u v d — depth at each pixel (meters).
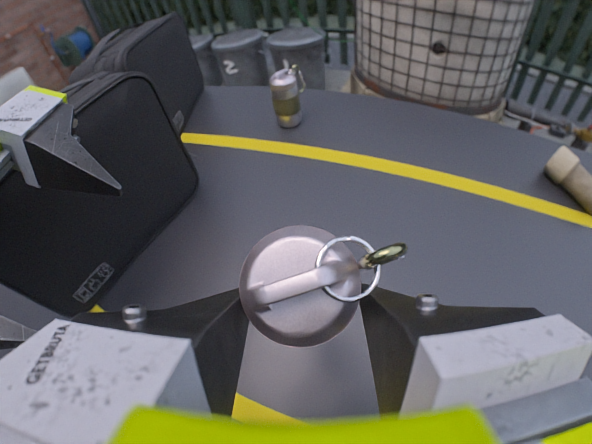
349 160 0.357
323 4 1.660
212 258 0.299
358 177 0.338
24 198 0.170
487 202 0.292
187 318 0.062
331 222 0.306
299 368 0.224
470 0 0.455
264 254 0.084
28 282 0.195
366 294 0.076
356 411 0.196
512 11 0.458
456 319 0.054
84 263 0.246
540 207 0.275
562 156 0.262
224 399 0.063
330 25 2.857
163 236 0.326
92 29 2.259
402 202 0.308
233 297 0.087
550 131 0.746
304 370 0.222
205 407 0.051
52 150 0.105
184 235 0.322
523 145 0.341
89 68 0.281
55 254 0.213
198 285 0.282
